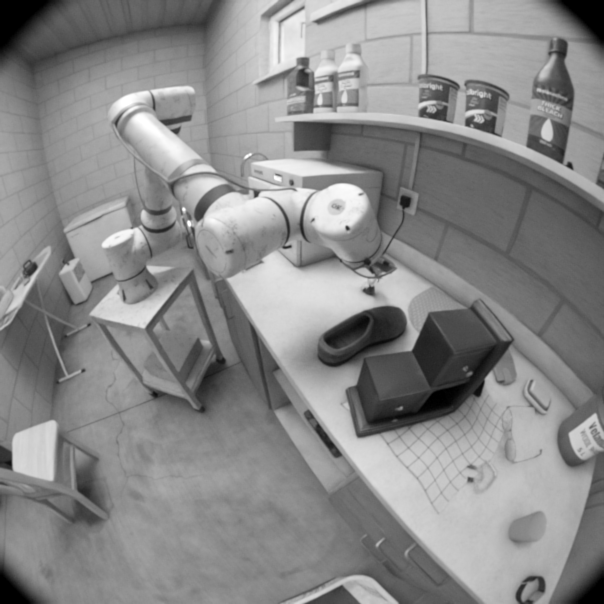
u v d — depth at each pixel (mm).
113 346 981
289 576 635
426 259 781
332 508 926
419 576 328
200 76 1958
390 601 375
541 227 397
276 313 667
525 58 163
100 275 2375
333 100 605
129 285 855
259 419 1304
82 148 1663
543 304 456
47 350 1321
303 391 489
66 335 1653
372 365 400
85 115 1396
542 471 268
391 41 431
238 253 315
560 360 411
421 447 384
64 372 1365
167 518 795
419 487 325
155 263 2638
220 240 302
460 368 336
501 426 386
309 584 599
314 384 502
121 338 1715
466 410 432
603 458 216
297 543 782
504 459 326
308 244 804
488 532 215
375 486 337
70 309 1977
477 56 266
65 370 1313
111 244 728
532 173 355
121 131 347
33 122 838
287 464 1109
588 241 273
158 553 615
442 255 736
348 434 416
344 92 535
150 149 336
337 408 459
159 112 429
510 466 310
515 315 554
